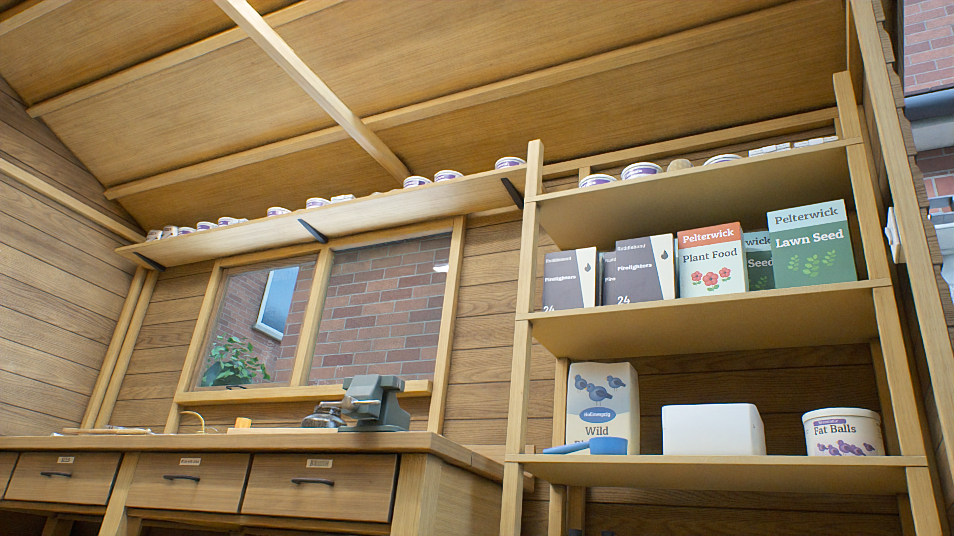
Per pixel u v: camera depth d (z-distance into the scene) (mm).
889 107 1331
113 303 3041
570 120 2206
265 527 2109
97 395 2886
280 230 2667
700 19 1872
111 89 2619
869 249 1392
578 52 2031
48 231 2817
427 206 2386
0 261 2634
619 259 1688
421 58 2180
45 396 2724
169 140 2741
